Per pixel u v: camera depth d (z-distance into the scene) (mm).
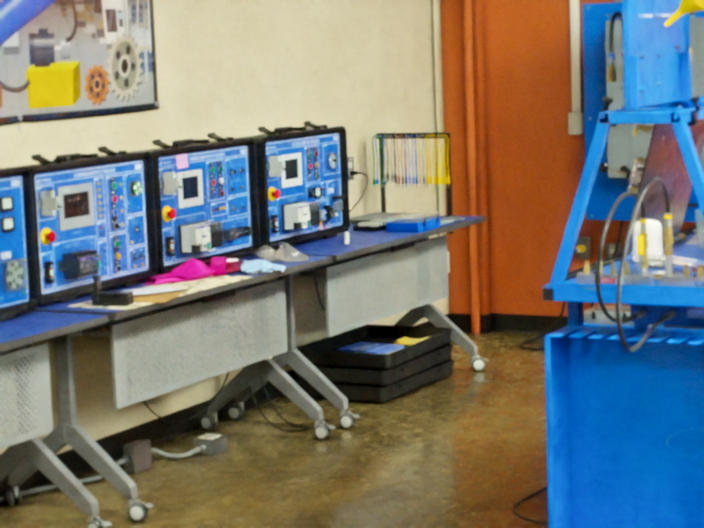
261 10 8203
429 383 8563
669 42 5463
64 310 6281
